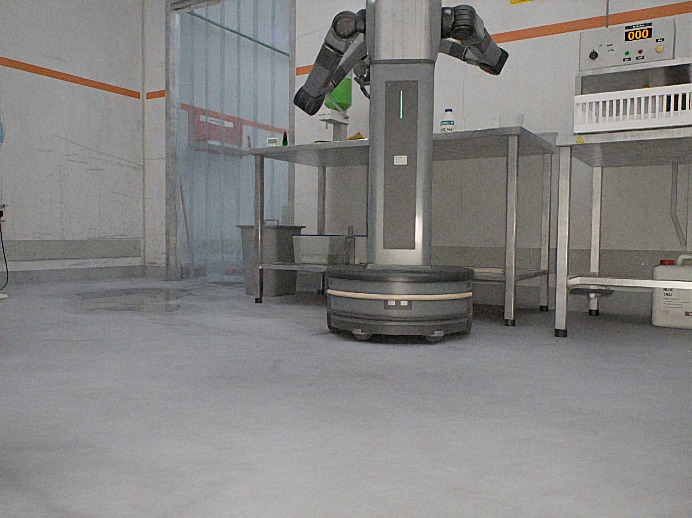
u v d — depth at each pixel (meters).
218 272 5.655
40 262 4.156
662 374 1.704
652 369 1.767
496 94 3.340
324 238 3.854
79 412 1.282
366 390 1.491
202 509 0.839
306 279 4.058
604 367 1.787
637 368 1.778
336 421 1.241
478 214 3.416
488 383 1.576
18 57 3.980
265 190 6.217
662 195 2.926
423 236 2.180
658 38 2.403
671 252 2.906
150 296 3.614
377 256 2.199
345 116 3.555
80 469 0.975
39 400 1.369
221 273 5.609
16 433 1.144
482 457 1.049
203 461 1.015
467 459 1.038
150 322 2.573
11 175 3.965
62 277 4.297
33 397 1.393
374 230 2.198
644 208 2.969
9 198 3.959
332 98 3.517
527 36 3.240
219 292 3.907
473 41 2.416
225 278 5.120
